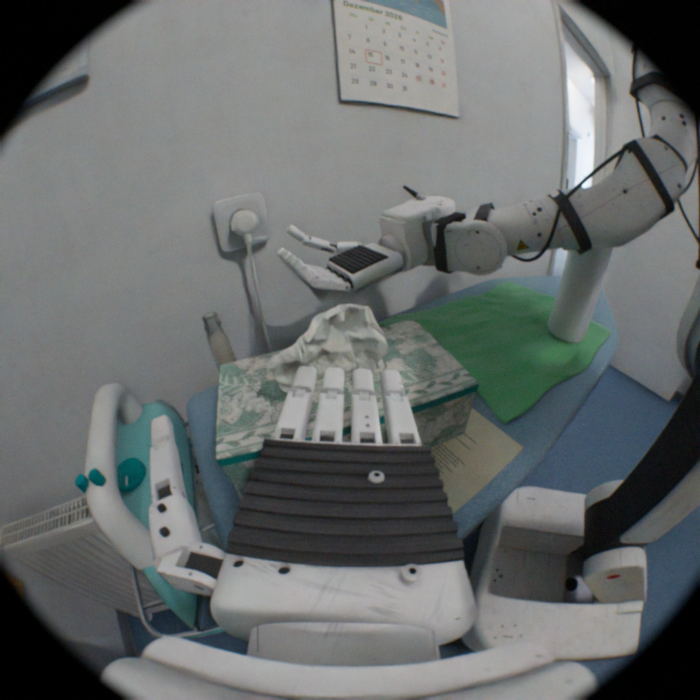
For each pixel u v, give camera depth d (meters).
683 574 0.443
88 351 0.338
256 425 0.254
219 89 0.272
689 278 0.934
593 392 1.470
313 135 0.384
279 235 0.444
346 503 0.092
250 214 0.370
